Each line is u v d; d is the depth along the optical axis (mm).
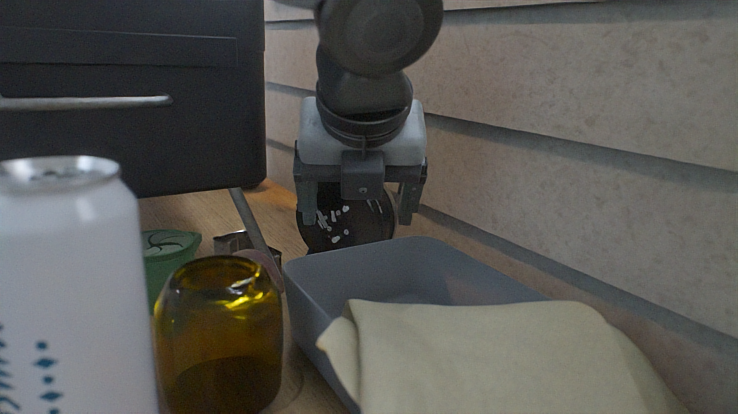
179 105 385
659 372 360
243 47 398
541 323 291
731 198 310
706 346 335
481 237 500
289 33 808
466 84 481
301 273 397
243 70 404
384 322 273
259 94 420
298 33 780
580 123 382
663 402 282
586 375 268
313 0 254
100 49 343
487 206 478
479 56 466
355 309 299
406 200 436
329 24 261
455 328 297
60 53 331
